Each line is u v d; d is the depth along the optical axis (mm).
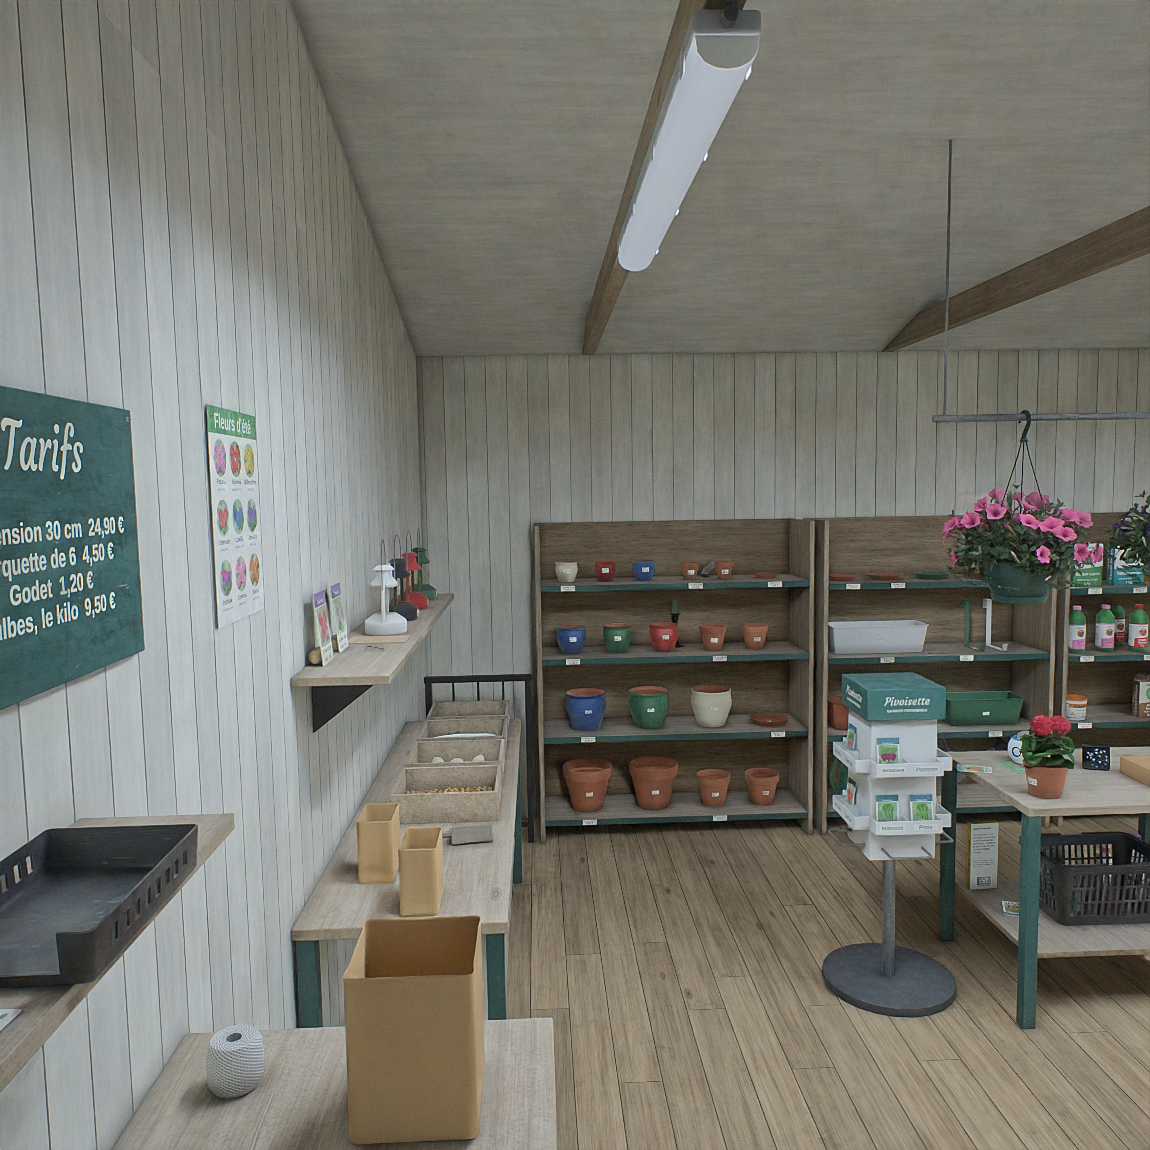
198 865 1103
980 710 4877
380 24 2519
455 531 4944
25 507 1085
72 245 1242
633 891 4156
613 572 4762
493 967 2264
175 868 1045
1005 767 3427
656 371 4914
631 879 4283
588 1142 2572
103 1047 1283
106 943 829
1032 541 3103
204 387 1726
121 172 1395
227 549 1816
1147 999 3234
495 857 2643
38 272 1155
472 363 4867
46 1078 1136
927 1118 2647
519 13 2493
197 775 1651
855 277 4088
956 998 3257
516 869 4252
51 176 1191
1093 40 2657
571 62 2686
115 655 1306
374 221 3518
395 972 1455
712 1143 2560
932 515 5052
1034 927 3036
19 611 1068
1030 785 3111
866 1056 2936
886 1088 2780
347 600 2977
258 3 2130
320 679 2275
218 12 1852
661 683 5062
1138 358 5026
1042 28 2604
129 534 1359
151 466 1480
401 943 1451
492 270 3931
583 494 4956
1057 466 5059
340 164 3014
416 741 3564
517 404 4897
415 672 4571
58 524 1157
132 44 1445
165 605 1524
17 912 942
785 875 4299
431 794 2911
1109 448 5062
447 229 3590
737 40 1339
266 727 2071
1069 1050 2952
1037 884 3022
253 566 1980
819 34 2601
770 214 3545
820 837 4753
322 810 2581
